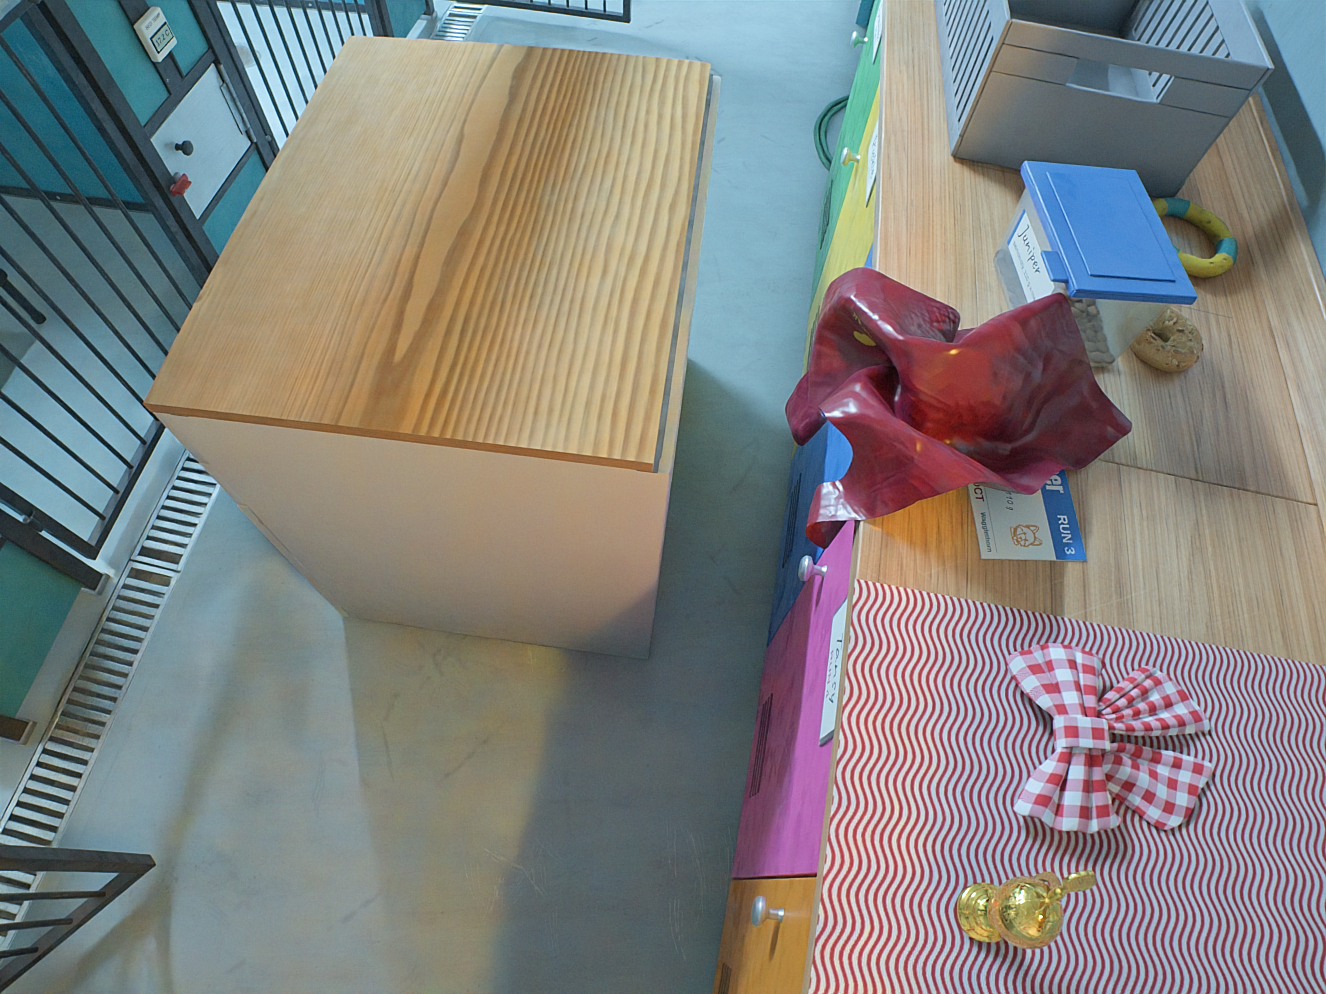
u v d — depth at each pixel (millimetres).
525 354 906
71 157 1935
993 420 705
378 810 1393
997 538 686
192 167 1591
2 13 1095
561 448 850
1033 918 462
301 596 1577
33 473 1687
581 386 888
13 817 1361
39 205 2094
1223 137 965
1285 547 694
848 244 1324
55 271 1976
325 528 1139
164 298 1936
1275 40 913
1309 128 830
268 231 990
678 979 1281
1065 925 540
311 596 1578
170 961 1256
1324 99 814
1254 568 682
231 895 1310
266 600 1570
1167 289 666
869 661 631
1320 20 842
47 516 1390
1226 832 572
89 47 1254
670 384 918
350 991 1251
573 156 1070
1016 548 682
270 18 2548
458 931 1304
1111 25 1080
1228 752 601
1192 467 732
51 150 1923
